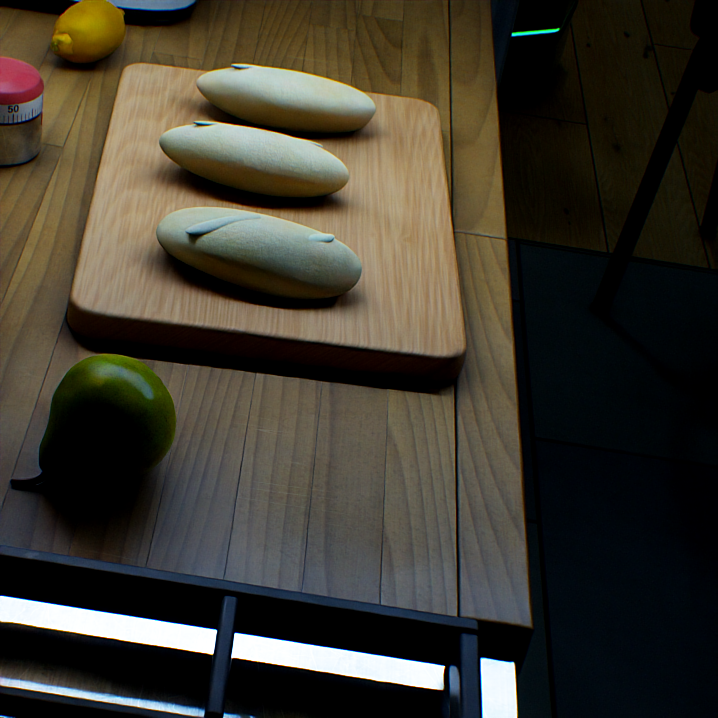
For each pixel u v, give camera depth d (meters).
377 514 0.906
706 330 2.841
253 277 1.016
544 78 3.449
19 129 1.146
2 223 1.102
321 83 1.190
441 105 1.326
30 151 1.165
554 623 2.202
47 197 1.136
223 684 0.757
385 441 0.960
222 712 0.744
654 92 3.603
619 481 2.469
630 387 2.673
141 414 0.859
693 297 2.924
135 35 1.362
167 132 1.118
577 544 2.339
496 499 0.929
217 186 1.132
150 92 1.234
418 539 0.893
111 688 0.800
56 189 1.146
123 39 1.353
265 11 1.433
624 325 2.822
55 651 0.815
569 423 2.572
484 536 0.902
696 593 2.286
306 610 0.807
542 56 3.409
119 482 0.901
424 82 1.357
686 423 2.610
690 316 2.871
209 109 1.223
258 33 1.395
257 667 0.823
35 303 1.031
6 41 1.324
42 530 0.863
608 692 2.110
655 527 2.391
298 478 0.923
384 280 1.060
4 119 1.136
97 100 1.261
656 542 2.364
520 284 2.895
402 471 0.939
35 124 1.156
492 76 1.382
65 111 1.240
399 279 1.063
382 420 0.976
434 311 1.038
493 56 1.419
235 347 1.001
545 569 2.289
